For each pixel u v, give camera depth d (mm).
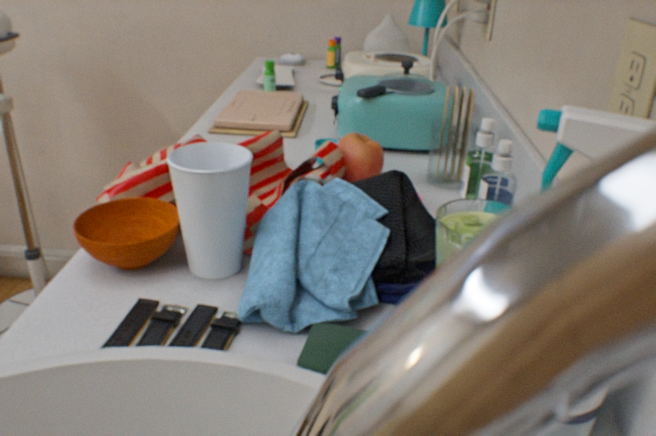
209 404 327
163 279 645
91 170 2032
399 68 1252
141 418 330
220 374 320
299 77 1562
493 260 61
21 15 1803
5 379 300
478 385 60
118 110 1926
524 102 877
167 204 698
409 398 64
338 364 75
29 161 2033
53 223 2141
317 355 492
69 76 1884
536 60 828
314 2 1731
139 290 623
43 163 2033
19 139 1997
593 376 58
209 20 1775
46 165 2035
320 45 1787
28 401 309
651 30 484
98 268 659
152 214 710
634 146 60
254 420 325
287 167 939
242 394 321
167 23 1787
